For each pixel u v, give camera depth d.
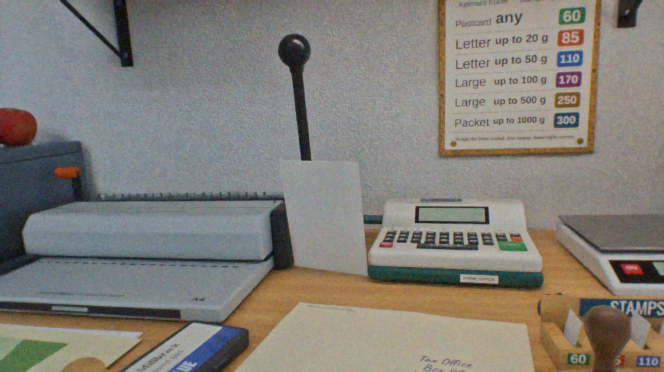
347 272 0.579
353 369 0.363
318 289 0.535
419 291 0.514
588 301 0.383
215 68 0.805
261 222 0.563
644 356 0.340
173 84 0.827
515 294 0.494
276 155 0.812
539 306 0.446
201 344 0.391
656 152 0.686
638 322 0.360
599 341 0.300
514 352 0.375
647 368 0.342
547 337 0.375
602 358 0.306
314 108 0.781
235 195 0.717
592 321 0.303
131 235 0.594
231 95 0.808
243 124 0.814
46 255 0.633
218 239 0.568
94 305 0.480
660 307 0.375
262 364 0.377
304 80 0.776
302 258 0.602
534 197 0.734
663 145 0.682
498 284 0.507
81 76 0.862
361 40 0.744
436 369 0.357
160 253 0.590
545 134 0.706
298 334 0.424
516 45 0.690
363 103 0.763
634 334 0.363
